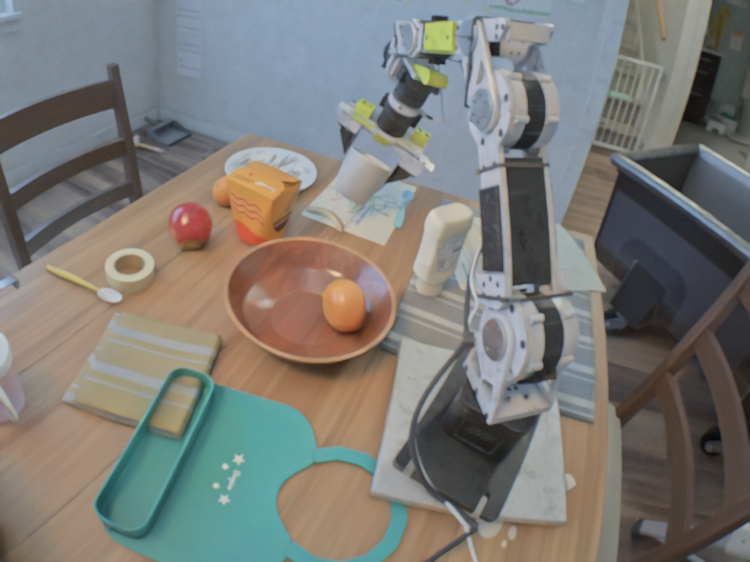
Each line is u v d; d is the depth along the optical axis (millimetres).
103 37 2504
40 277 624
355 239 742
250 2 2389
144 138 2803
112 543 289
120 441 395
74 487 338
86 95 1015
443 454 350
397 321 560
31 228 1878
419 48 591
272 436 406
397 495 323
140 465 367
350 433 409
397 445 375
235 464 375
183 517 319
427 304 586
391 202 850
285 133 2519
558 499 277
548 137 375
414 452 332
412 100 663
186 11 2669
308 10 2204
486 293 369
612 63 1423
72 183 2260
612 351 1160
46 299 583
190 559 280
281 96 2459
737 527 163
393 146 722
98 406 420
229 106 2700
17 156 2194
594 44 1461
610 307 1362
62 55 2293
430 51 549
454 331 534
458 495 305
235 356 514
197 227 677
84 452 377
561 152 1659
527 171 380
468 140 1912
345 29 2119
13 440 376
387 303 531
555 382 317
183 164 2506
